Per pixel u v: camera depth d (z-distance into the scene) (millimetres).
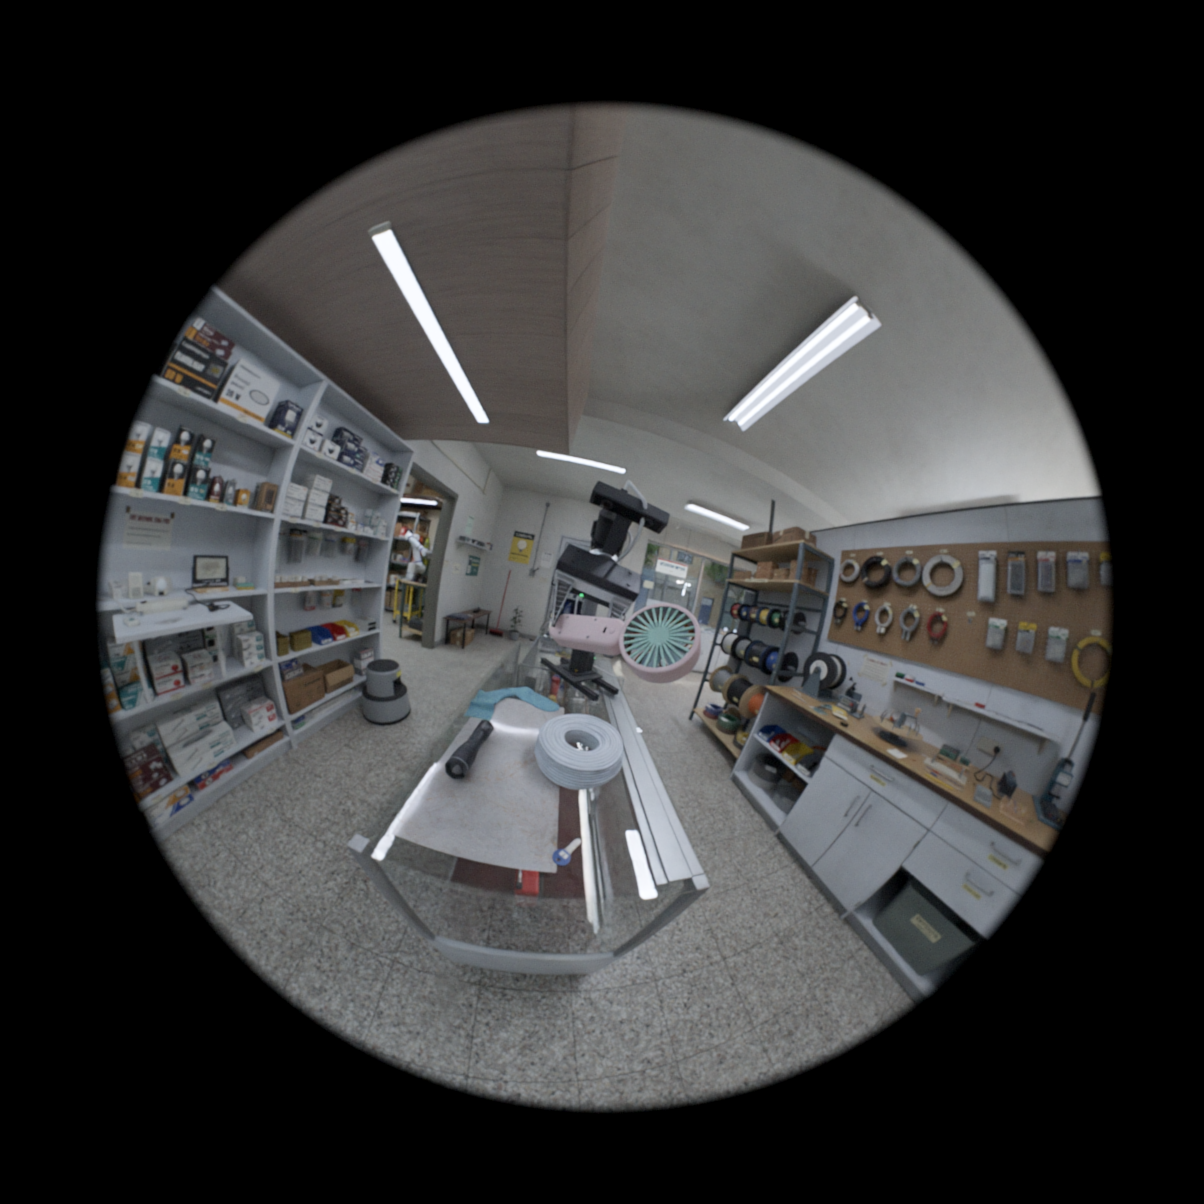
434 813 202
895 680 790
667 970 257
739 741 1706
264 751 385
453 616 2931
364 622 1309
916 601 762
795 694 1275
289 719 587
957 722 385
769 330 598
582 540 4376
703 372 1057
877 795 471
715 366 977
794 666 1554
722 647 2346
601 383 1363
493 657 3074
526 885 225
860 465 1179
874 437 857
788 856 709
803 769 943
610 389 1417
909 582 791
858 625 1177
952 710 433
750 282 387
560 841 543
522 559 4261
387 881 123
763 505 2630
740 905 494
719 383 1106
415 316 367
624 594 366
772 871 641
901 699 763
